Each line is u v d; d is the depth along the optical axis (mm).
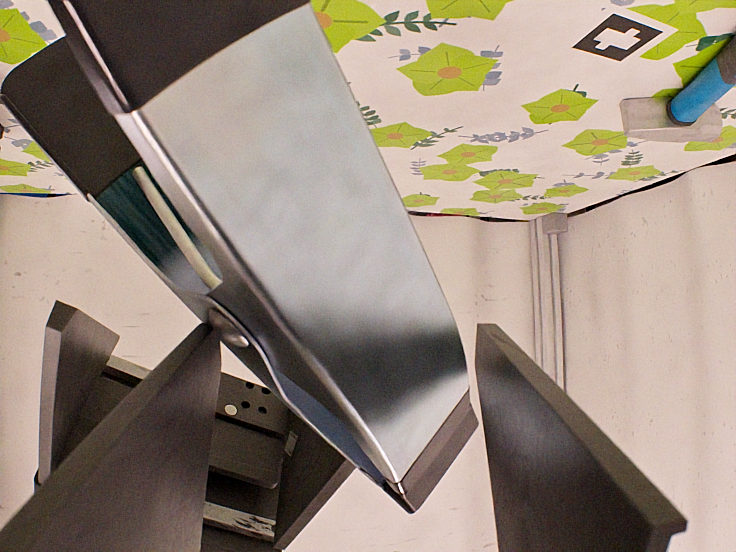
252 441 204
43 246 758
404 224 82
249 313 77
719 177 633
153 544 65
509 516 84
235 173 60
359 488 855
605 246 883
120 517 55
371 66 422
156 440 70
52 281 747
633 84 434
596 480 53
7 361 709
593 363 908
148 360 788
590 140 581
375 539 856
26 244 747
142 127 51
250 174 61
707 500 609
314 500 148
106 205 109
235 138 59
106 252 782
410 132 571
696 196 661
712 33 332
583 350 935
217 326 89
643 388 768
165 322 801
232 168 59
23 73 110
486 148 619
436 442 112
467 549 905
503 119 531
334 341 76
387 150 628
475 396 951
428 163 677
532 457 75
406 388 91
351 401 81
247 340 89
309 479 159
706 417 633
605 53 384
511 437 85
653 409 745
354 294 77
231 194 60
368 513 857
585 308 938
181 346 93
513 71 426
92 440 56
